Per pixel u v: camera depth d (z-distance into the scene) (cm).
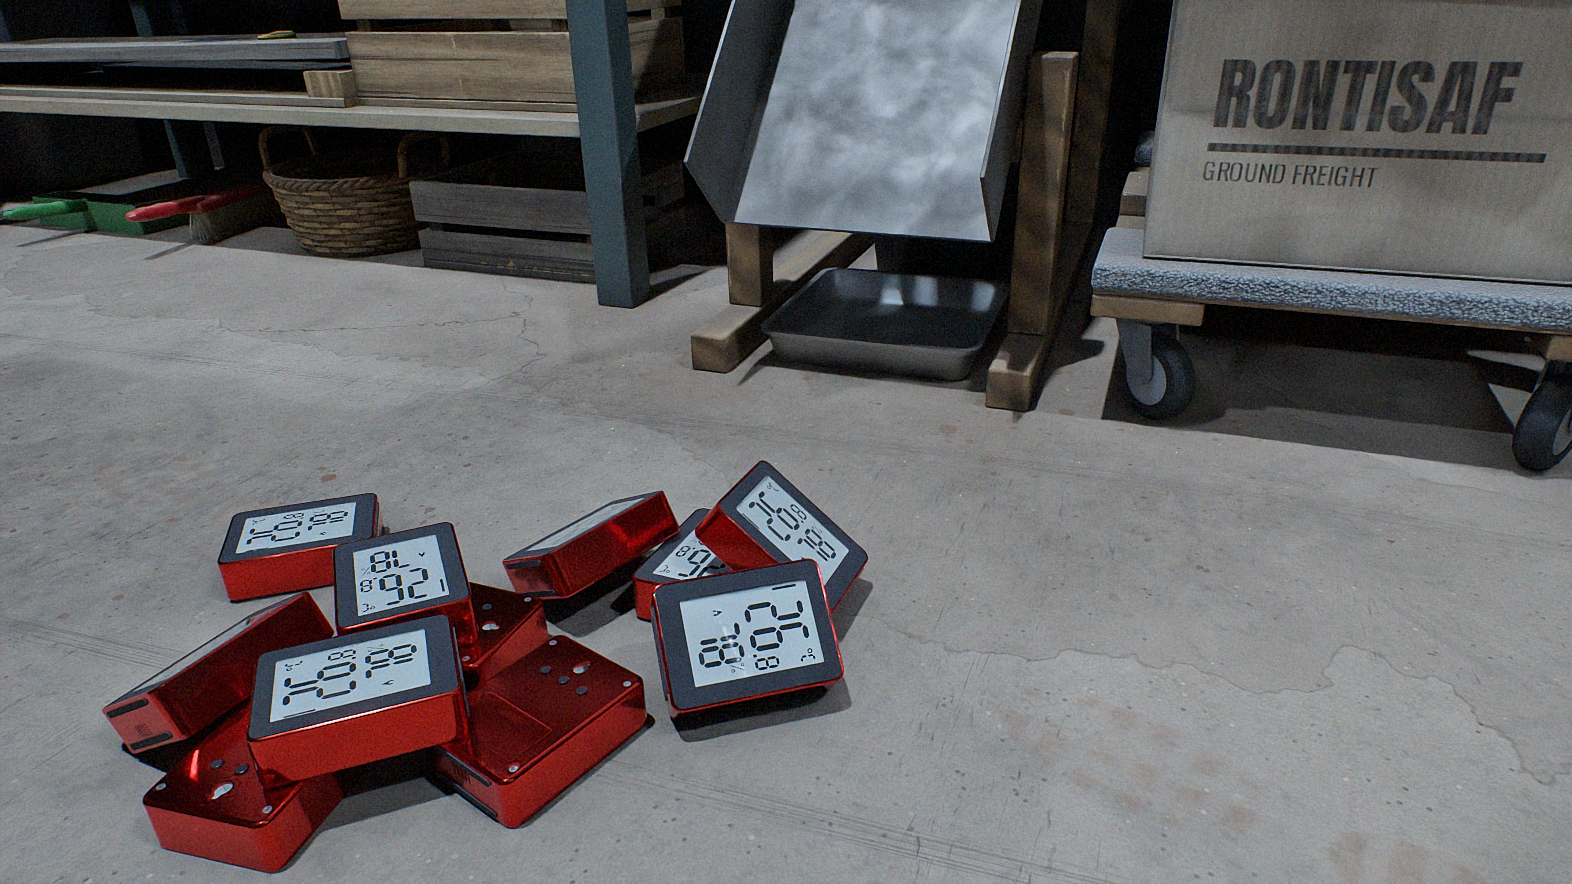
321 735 48.2
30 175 193.4
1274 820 49.4
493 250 136.3
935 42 95.8
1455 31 70.7
